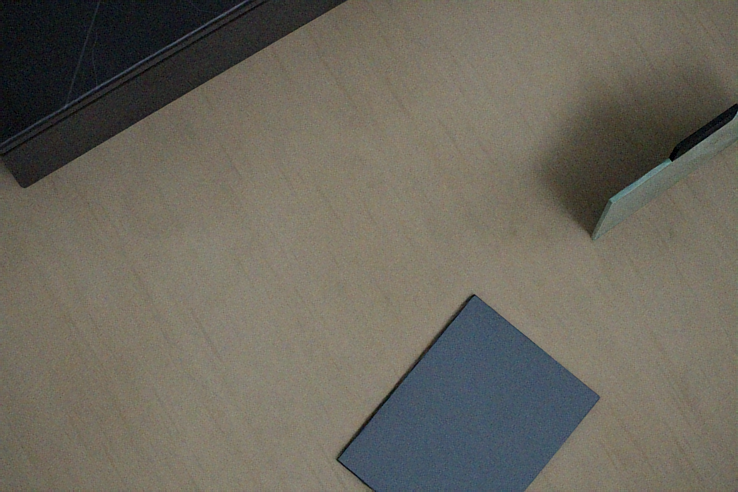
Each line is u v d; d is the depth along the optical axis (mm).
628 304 379
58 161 380
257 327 379
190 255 382
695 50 390
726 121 351
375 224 383
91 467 373
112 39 360
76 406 376
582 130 387
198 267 381
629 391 376
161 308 380
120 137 387
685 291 380
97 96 360
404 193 384
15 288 380
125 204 384
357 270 381
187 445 374
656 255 381
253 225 383
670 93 388
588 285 380
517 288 380
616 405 375
